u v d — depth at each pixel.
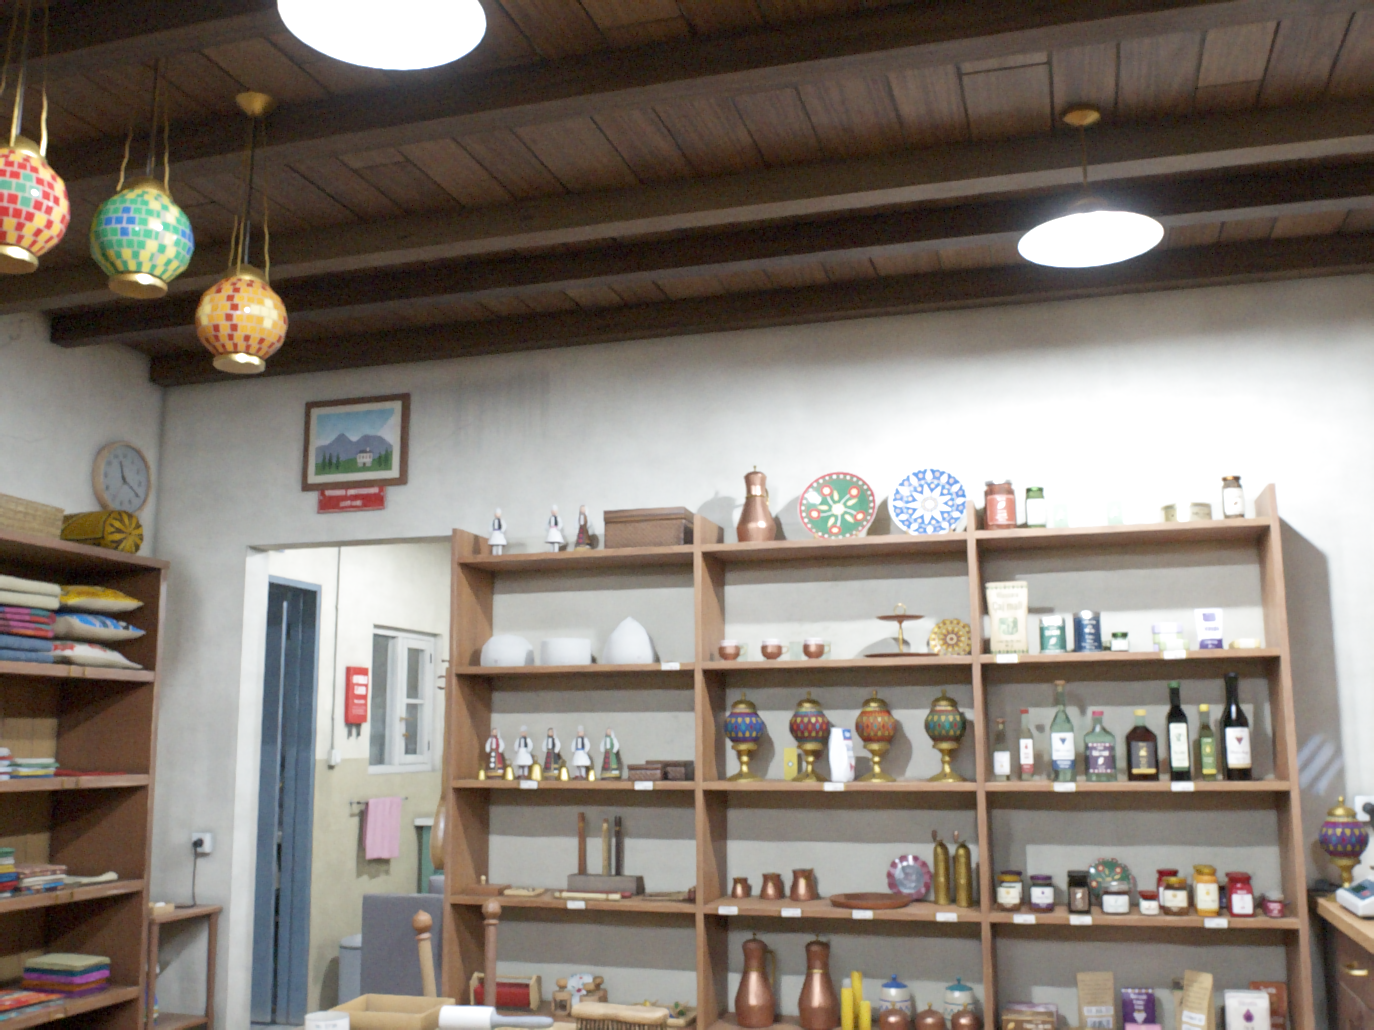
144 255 2.606
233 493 5.094
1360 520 3.894
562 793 4.487
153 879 4.917
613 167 3.495
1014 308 4.312
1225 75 2.991
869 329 4.445
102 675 4.250
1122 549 4.080
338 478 4.945
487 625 4.624
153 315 4.545
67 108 3.117
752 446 4.501
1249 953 3.784
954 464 4.286
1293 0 2.490
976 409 4.294
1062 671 4.073
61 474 4.695
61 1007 3.973
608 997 4.323
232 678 4.957
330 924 6.235
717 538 4.381
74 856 4.478
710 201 3.544
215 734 4.940
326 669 6.336
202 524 5.112
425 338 4.842
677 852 4.336
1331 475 3.939
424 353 4.839
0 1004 3.816
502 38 2.834
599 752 4.473
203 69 2.945
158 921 4.439
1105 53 2.899
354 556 6.649
